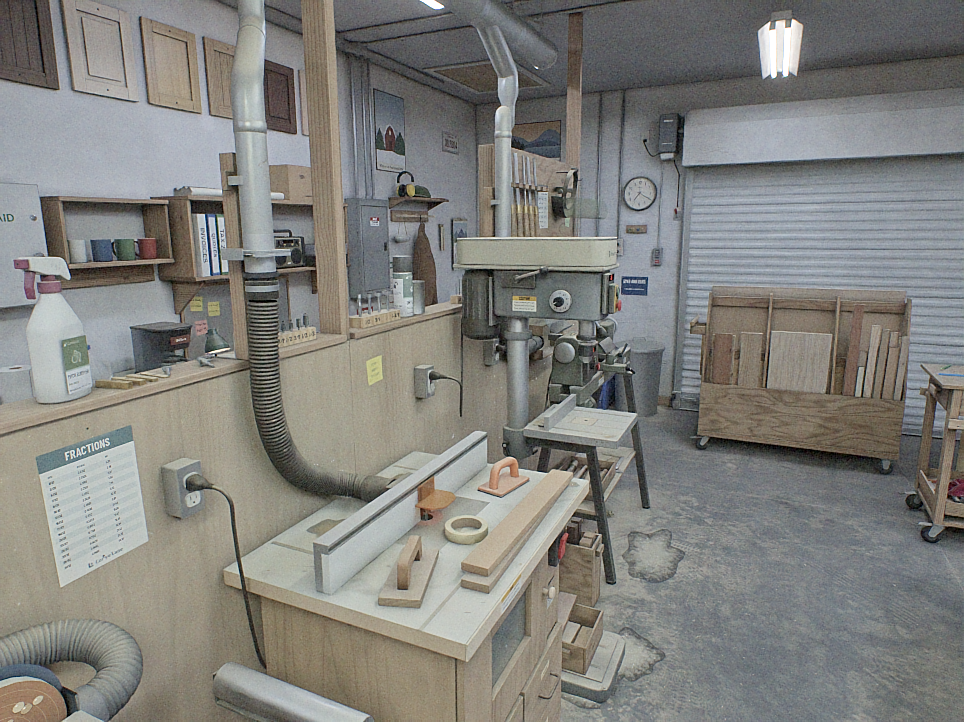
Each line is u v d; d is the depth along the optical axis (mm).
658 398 5802
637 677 2303
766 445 4721
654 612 2690
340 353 1724
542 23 3470
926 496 3423
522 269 2074
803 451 4589
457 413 2417
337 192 1677
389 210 4858
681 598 2790
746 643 2485
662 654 2426
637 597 2800
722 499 3796
